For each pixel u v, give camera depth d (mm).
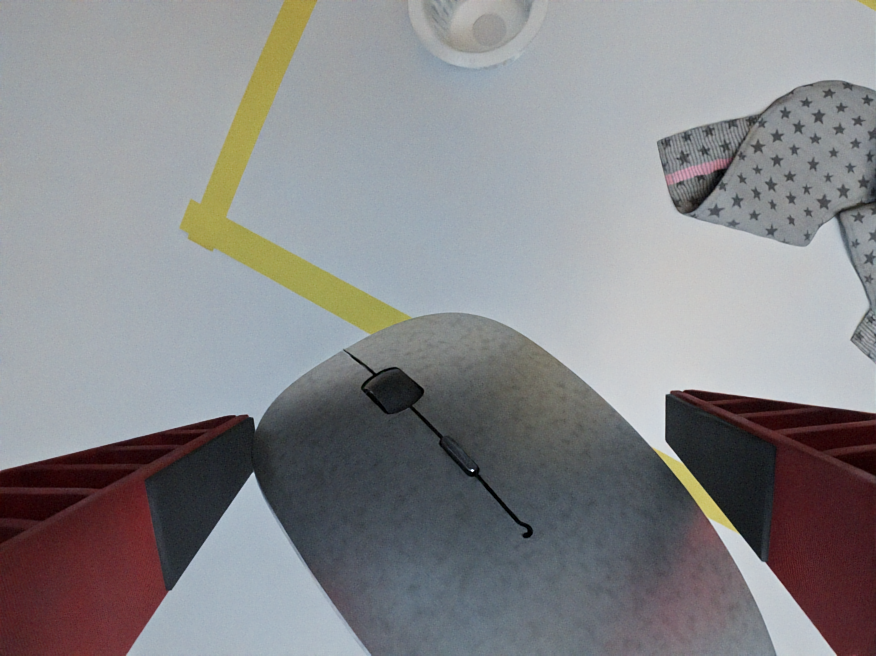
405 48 386
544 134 375
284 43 403
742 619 84
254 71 410
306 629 454
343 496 94
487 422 99
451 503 90
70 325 468
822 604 60
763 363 363
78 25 437
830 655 372
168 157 432
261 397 438
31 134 457
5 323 485
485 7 371
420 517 89
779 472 71
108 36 432
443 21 379
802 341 356
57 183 456
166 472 78
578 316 384
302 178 412
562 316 386
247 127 415
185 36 418
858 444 74
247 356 436
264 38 406
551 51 368
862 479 54
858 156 333
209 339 441
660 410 380
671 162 359
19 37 451
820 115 336
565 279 383
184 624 480
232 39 411
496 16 372
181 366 449
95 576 61
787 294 355
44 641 51
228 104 417
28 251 470
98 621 60
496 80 377
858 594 54
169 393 454
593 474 92
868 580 52
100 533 63
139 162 437
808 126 338
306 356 426
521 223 385
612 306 379
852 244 334
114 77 435
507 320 394
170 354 450
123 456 89
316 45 399
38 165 459
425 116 389
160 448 89
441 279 400
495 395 104
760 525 74
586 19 361
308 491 97
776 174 344
